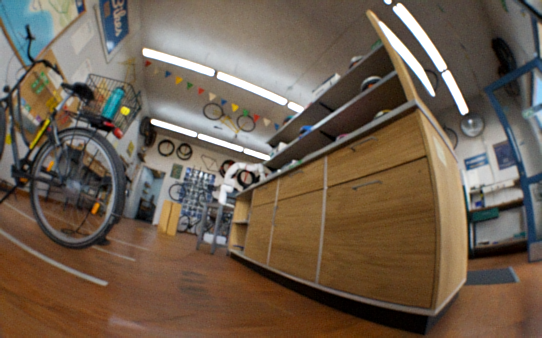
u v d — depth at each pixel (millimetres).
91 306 293
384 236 609
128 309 378
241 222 2263
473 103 2548
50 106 1217
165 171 6578
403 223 553
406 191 578
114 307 352
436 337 288
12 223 376
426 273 409
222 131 6109
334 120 1239
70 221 1185
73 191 633
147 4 2077
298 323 553
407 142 617
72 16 911
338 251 794
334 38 2596
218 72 3159
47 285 241
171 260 1283
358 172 831
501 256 1304
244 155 7693
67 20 877
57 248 510
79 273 429
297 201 1242
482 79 2025
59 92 1297
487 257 1608
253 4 2224
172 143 6726
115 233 1628
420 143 561
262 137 6154
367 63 1022
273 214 1416
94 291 377
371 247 645
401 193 596
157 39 2842
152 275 784
